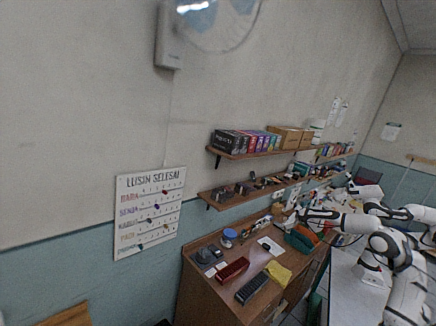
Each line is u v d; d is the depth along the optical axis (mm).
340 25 1634
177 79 874
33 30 547
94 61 660
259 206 1872
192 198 1220
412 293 889
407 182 3430
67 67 621
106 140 774
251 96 1234
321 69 1694
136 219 988
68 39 600
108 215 895
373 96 3100
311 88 1700
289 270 1349
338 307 1296
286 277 1276
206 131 1096
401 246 939
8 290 740
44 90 606
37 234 736
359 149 3832
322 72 1725
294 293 1789
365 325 1214
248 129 1335
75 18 593
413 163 3355
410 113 3323
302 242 1616
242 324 987
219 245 1455
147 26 724
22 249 722
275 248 1528
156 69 800
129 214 950
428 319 898
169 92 872
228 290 1133
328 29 1536
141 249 1040
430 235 1308
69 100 654
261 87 1266
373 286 1509
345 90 2233
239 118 1236
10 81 554
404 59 3313
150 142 900
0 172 608
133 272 1122
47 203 721
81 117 693
